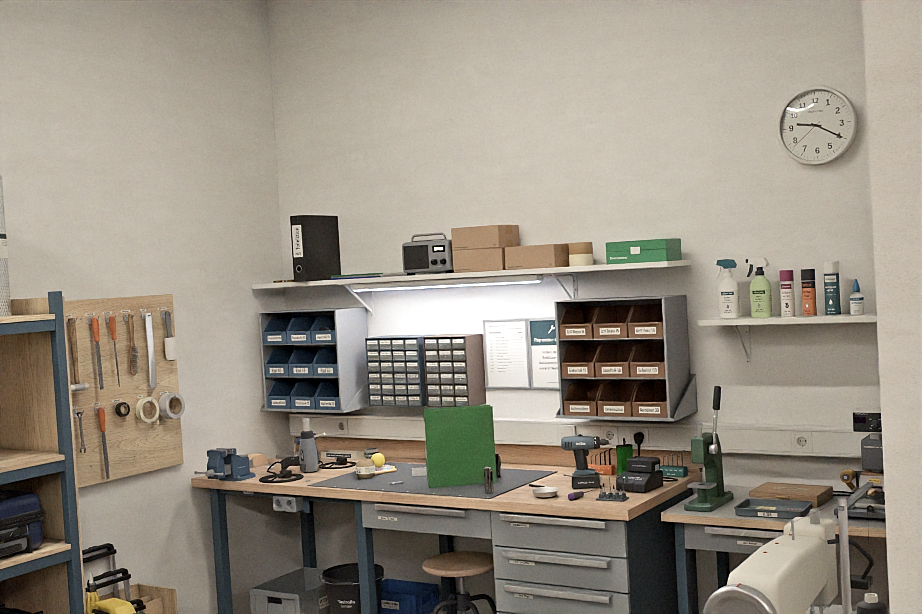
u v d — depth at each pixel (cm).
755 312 434.8
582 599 412.2
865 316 406.0
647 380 472.3
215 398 535.8
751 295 435.8
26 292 449.0
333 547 572.2
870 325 424.5
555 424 491.7
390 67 536.1
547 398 500.8
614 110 475.6
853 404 429.6
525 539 427.7
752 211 446.3
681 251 463.2
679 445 461.1
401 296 540.4
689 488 459.7
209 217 536.2
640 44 467.6
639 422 472.8
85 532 469.6
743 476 454.5
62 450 396.3
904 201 181.3
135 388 490.4
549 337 498.0
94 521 473.6
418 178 531.2
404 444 541.8
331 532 572.3
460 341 505.9
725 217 452.4
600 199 481.4
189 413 521.4
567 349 472.8
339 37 551.4
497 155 507.4
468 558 479.3
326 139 559.4
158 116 510.9
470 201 516.5
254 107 565.1
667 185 464.8
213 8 542.7
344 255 557.5
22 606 419.7
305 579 555.3
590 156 482.8
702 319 460.0
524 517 423.4
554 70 489.6
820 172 431.2
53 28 463.8
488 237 487.4
